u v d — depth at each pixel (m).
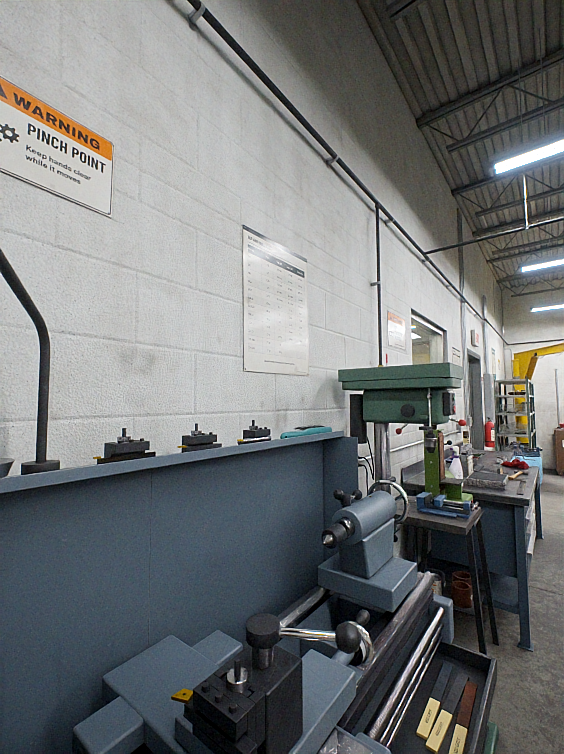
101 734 0.537
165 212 1.068
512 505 2.187
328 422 1.775
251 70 1.415
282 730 0.406
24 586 0.603
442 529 1.387
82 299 0.868
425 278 3.269
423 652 0.888
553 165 3.938
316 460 1.345
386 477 1.678
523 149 2.434
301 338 1.610
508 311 8.101
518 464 3.022
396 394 1.616
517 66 2.730
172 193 1.090
